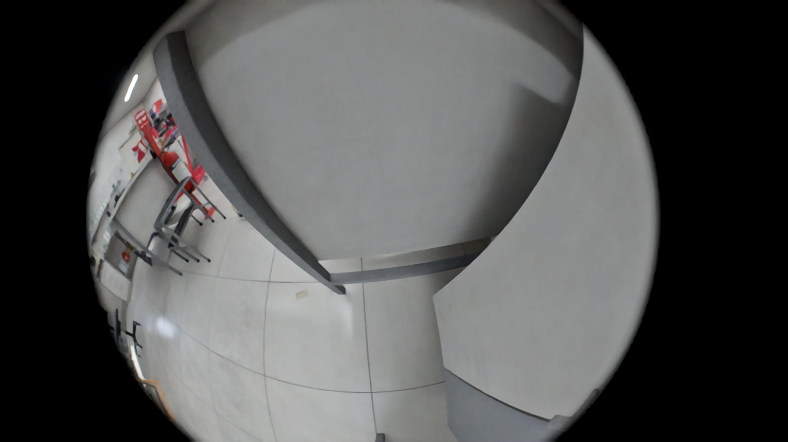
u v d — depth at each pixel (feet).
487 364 0.491
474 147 0.553
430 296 1.835
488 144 0.537
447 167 0.637
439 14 0.177
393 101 0.419
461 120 0.464
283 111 0.398
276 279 2.129
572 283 0.183
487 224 1.059
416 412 0.936
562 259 0.233
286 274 2.173
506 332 0.430
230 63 0.209
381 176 0.661
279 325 1.711
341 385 1.242
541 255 0.319
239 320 1.699
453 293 1.041
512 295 0.443
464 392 0.609
